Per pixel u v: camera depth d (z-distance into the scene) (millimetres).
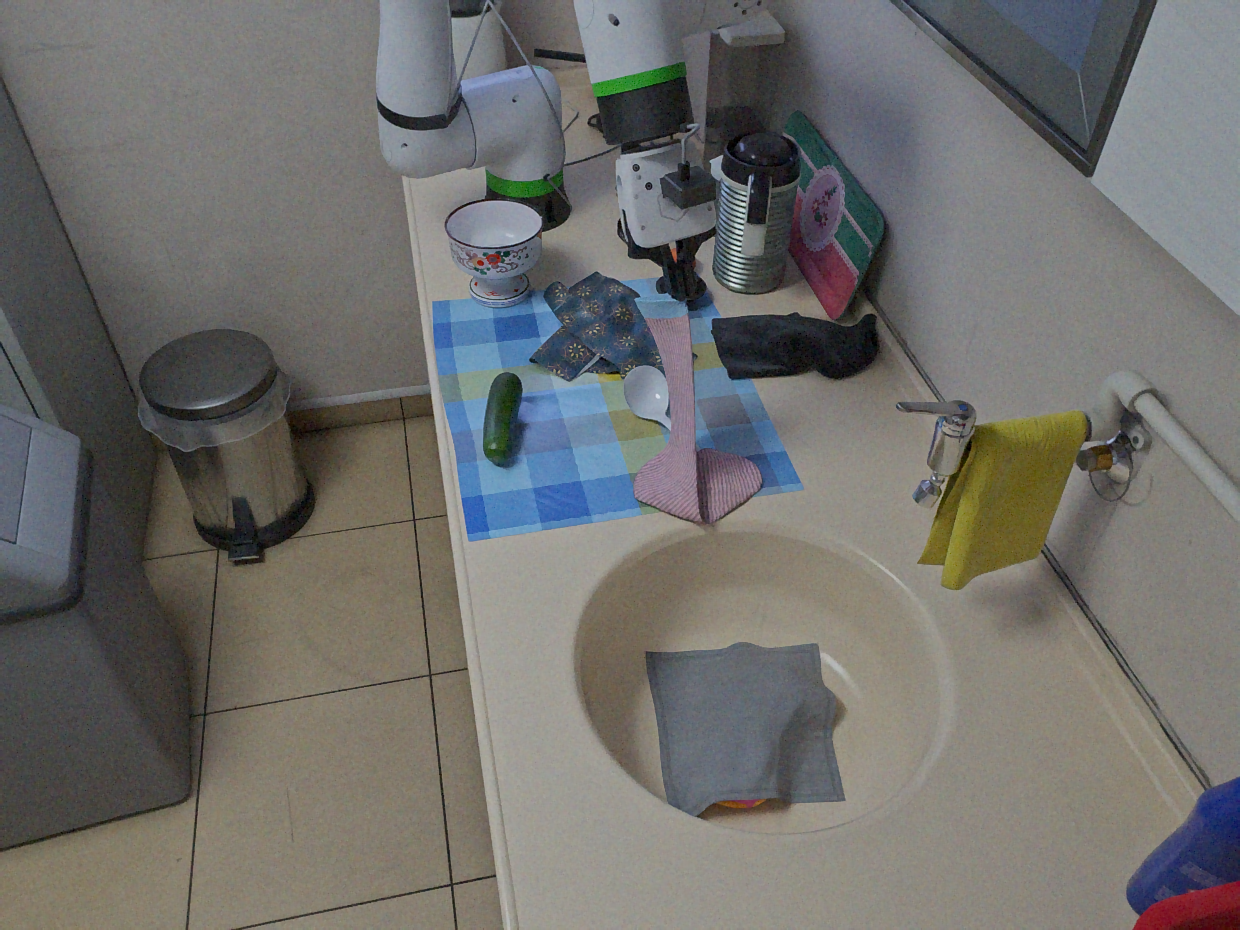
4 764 1701
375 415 2703
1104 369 1053
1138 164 579
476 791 1960
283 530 2399
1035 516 1065
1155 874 890
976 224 1254
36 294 1959
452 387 1460
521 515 1281
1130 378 961
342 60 2068
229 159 2157
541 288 1644
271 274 2363
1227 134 514
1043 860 968
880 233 1475
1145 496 1018
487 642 1141
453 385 1463
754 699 1222
